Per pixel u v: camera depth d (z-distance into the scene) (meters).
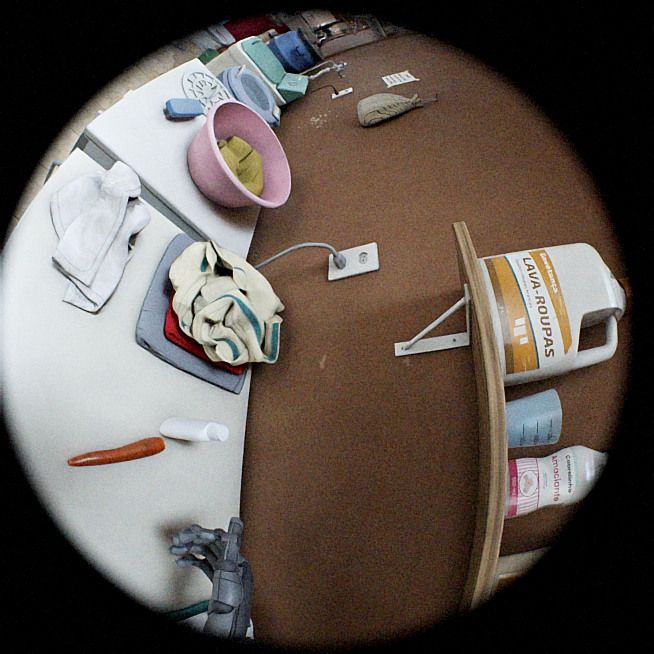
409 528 0.370
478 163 0.571
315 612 0.352
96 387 0.320
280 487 0.511
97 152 0.372
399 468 0.426
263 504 0.511
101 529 0.251
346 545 0.403
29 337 0.230
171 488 0.393
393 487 0.416
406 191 0.649
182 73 0.520
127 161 0.413
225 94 0.706
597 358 0.246
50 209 0.254
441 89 0.788
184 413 0.460
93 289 0.319
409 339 0.508
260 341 0.550
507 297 0.305
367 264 0.608
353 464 0.466
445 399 0.435
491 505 0.200
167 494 0.382
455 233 0.336
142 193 0.496
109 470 0.304
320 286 0.661
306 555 0.424
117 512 0.288
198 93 0.590
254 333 0.503
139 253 0.417
